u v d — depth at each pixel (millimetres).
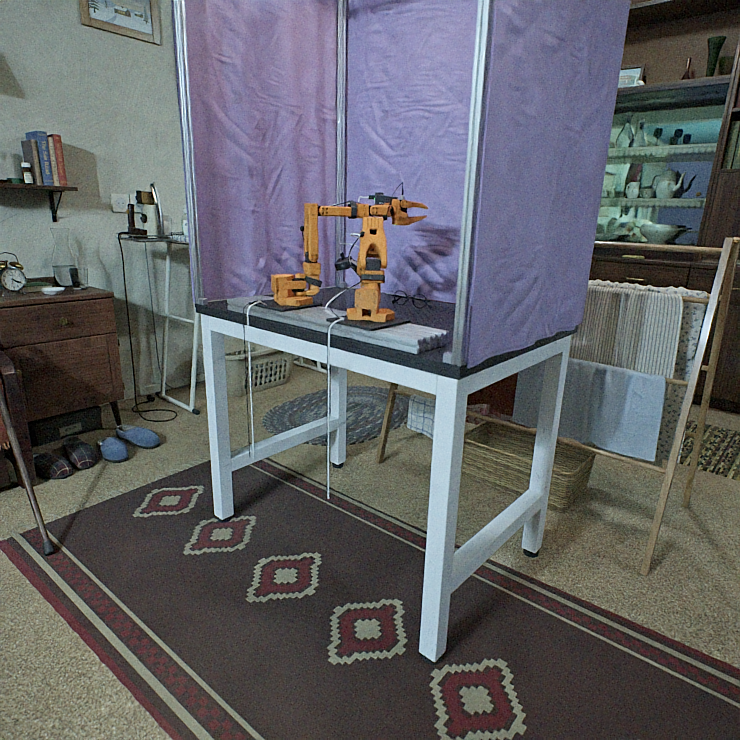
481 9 799
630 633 1293
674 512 1848
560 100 999
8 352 1971
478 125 839
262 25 1501
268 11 1505
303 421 2539
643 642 1267
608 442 1631
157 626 1269
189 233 1457
